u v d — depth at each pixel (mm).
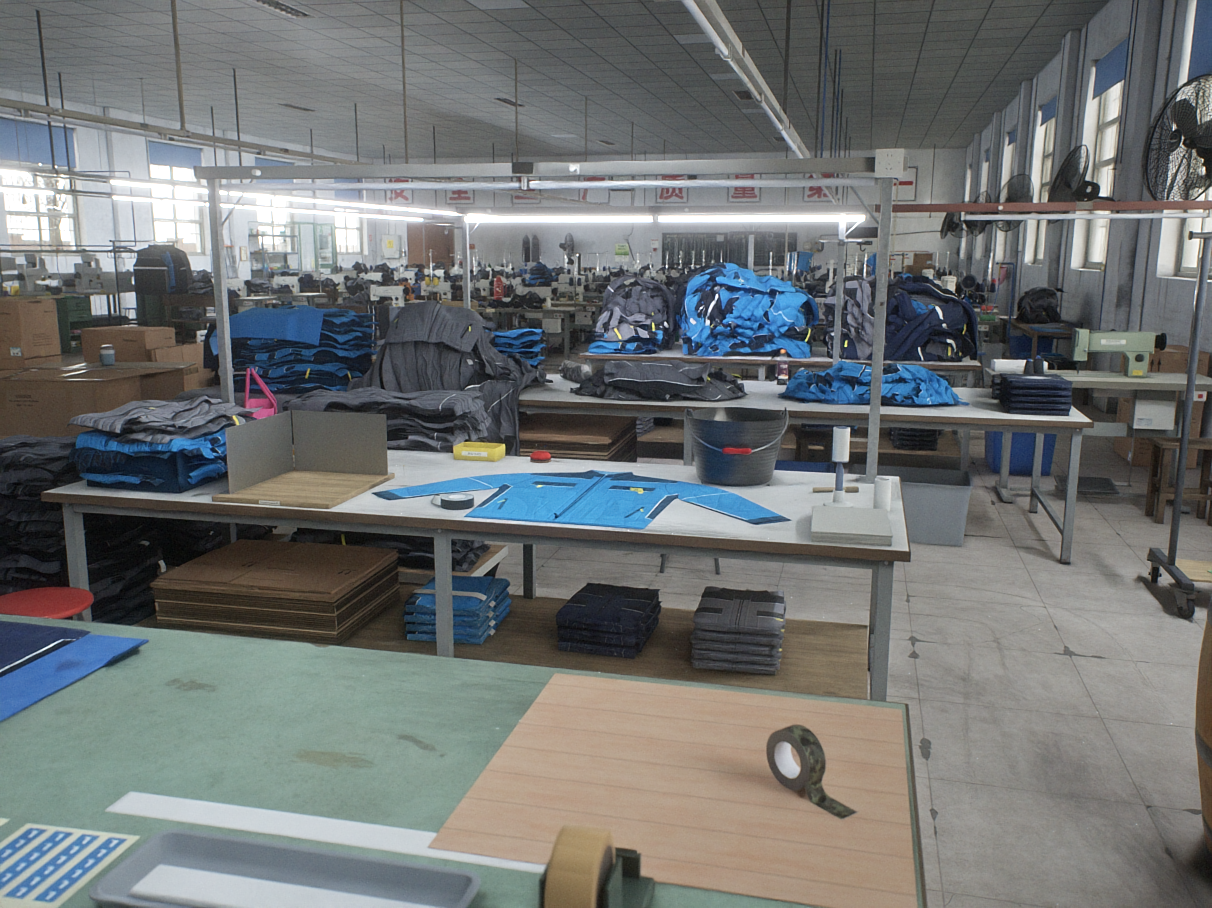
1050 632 4201
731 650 3369
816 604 4508
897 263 28179
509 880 1238
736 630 3350
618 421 6197
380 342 9912
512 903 1195
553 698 1729
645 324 7479
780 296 7238
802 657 3500
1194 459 7346
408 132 24169
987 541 5500
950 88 17325
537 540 3098
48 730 1620
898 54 14303
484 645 3591
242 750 1554
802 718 1661
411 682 1795
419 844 1311
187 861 1271
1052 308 11341
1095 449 8050
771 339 7206
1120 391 6223
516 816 1372
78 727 1629
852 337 7082
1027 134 16563
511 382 5672
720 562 5103
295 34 13158
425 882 1208
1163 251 8767
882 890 1221
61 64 15614
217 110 20612
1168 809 2889
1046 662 3896
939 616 4372
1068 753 3198
